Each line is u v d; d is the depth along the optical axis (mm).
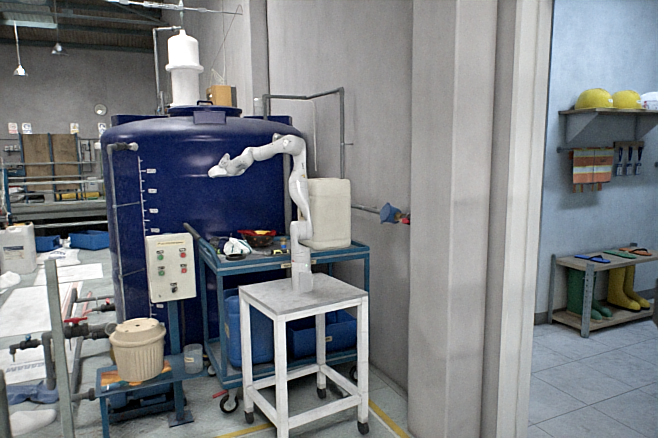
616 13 3582
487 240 2019
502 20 1860
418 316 2193
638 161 3933
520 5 1776
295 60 3879
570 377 2875
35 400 2659
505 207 1923
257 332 2608
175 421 2452
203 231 3005
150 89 14200
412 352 2263
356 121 3013
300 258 2209
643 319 3793
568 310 3713
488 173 1969
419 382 2229
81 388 2810
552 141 3488
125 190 3055
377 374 2931
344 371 2983
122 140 2991
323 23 3342
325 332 2760
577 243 3758
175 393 2438
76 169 10953
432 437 2167
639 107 3430
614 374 2905
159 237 2230
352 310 3279
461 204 1932
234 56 5644
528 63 1820
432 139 1995
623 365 3020
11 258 5298
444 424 2076
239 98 5586
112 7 11278
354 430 2368
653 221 4131
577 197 3684
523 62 1809
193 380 2891
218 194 2994
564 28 3383
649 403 2580
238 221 3069
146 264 3072
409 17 2414
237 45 5482
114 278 3327
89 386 2833
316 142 3619
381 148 2762
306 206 2229
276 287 2315
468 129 1894
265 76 4516
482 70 1883
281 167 3248
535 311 3681
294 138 2262
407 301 2638
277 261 2487
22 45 12735
